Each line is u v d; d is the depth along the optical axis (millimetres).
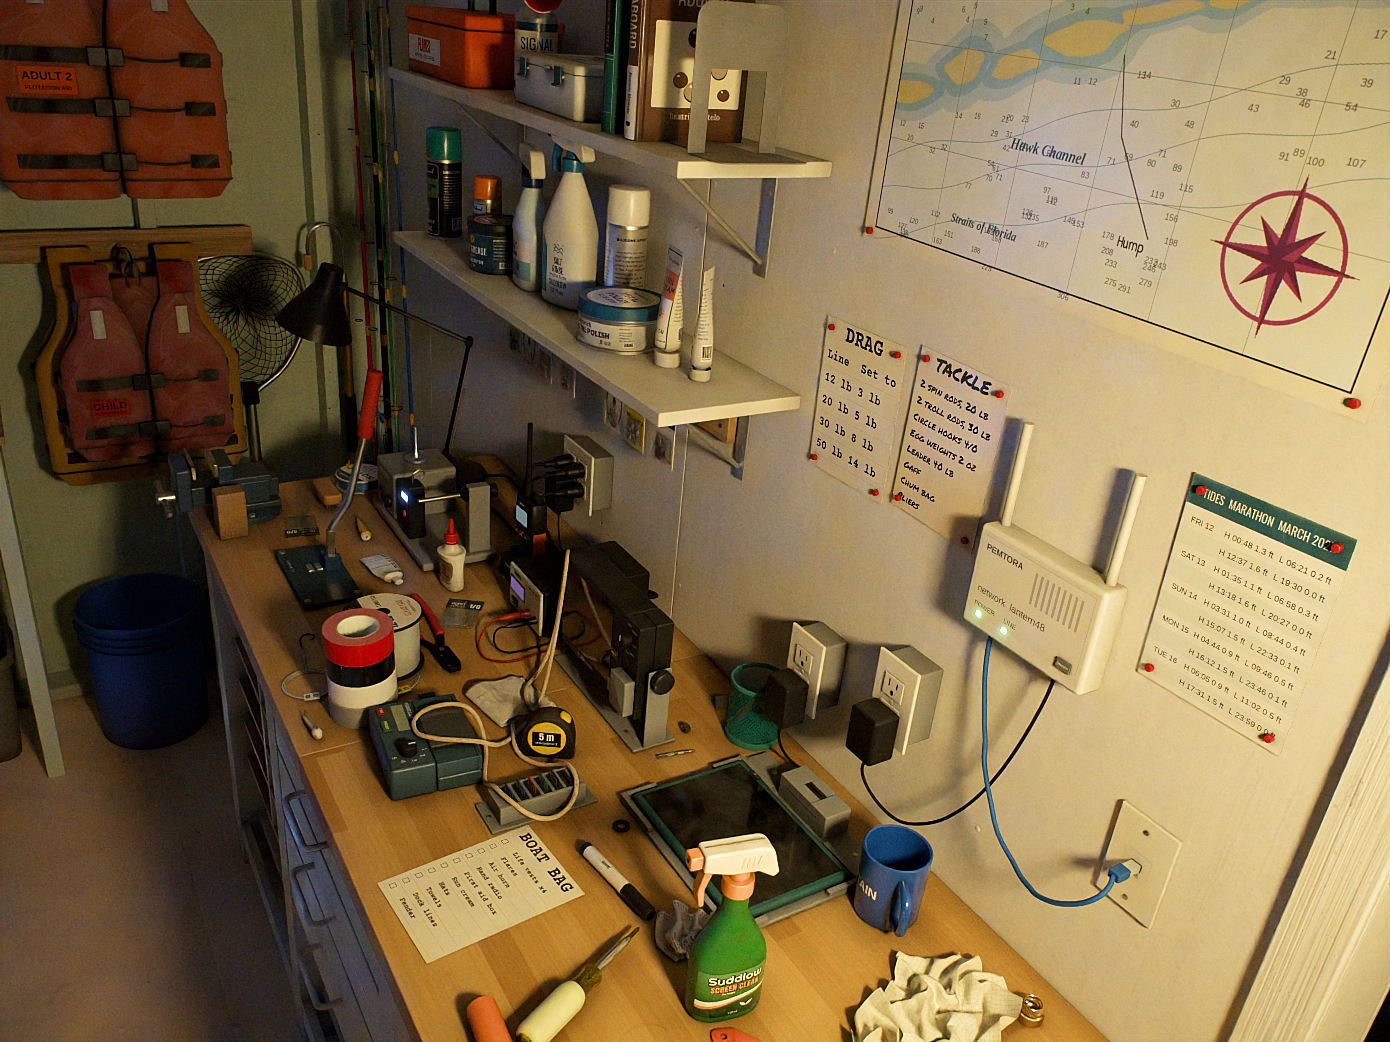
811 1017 1184
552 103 1546
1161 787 1082
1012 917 1293
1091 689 1114
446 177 2087
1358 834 907
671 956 1236
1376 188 825
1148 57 966
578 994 1151
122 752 2840
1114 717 1118
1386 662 877
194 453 2773
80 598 2795
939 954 1278
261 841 2523
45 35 2149
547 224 1735
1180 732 1053
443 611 1866
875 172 1285
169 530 3063
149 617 2976
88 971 2232
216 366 2582
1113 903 1158
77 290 2388
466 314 2517
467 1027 1138
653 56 1329
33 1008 2145
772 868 1109
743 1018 1176
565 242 1716
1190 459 997
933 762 1370
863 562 1425
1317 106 851
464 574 1986
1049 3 1044
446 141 2059
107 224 2676
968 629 1278
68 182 2271
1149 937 1125
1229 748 1010
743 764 1534
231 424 2660
